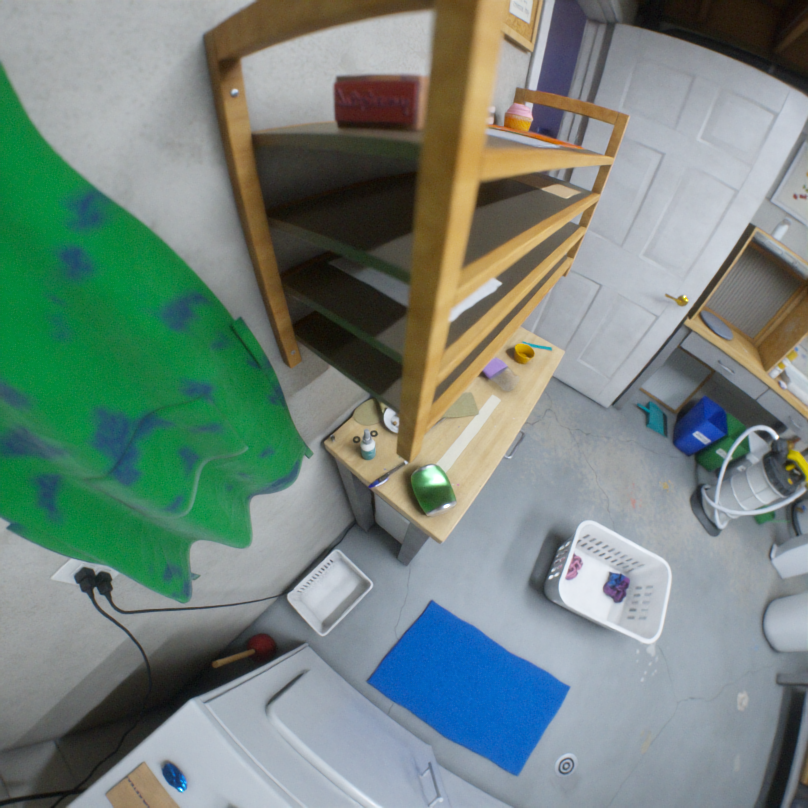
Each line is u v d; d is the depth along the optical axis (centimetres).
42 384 14.9
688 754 57.1
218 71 15.1
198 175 21.5
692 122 67.9
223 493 43.8
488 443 71.6
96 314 17.6
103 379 21.3
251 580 80.7
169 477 31.2
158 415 28.6
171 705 73.4
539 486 153.5
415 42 26.8
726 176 71.6
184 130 17.8
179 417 30.4
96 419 20.9
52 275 13.3
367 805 29.4
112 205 15.0
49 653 24.4
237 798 20.6
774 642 76.9
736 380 117.5
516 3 29.4
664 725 70.1
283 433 49.5
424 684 93.5
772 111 43.2
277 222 27.8
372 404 76.6
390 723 75.8
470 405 78.1
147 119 14.8
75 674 30.4
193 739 25.4
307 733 41.0
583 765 65.9
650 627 88.1
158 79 13.2
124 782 16.7
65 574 25.5
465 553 130.8
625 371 163.9
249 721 34.9
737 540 125.7
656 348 141.6
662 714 73.9
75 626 28.9
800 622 66.1
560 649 101.4
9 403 13.2
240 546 46.9
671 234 103.6
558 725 79.5
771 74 44.0
